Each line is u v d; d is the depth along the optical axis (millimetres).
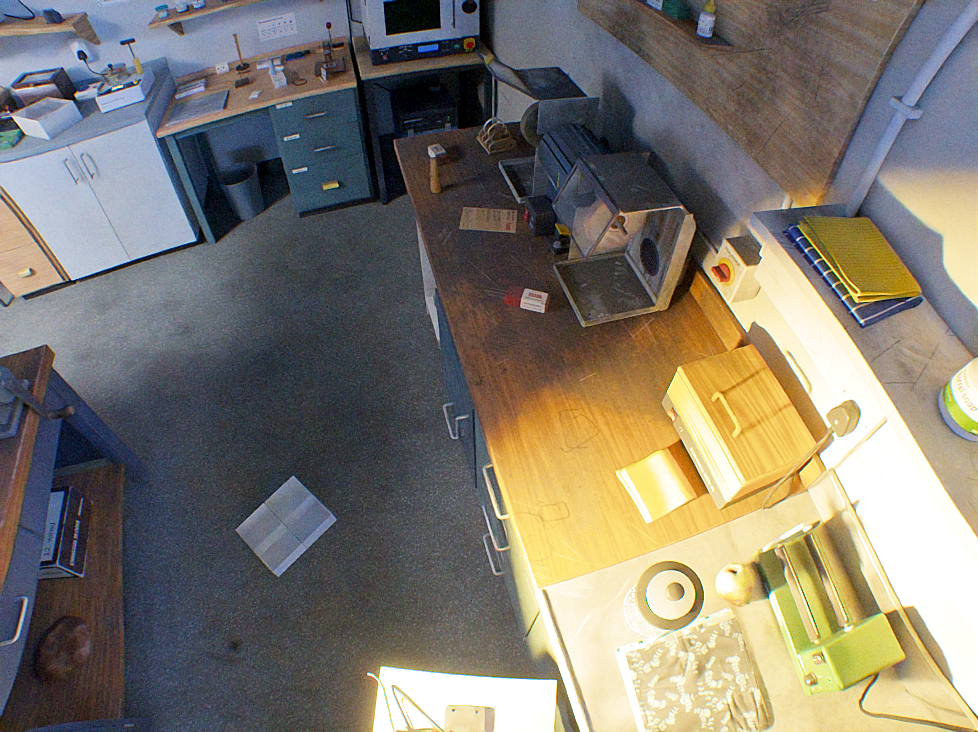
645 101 1301
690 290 1312
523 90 1218
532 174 1586
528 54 2001
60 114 1930
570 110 1289
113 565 1546
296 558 1789
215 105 2185
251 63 2500
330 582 1751
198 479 1957
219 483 1951
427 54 2317
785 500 989
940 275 610
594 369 1175
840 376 684
